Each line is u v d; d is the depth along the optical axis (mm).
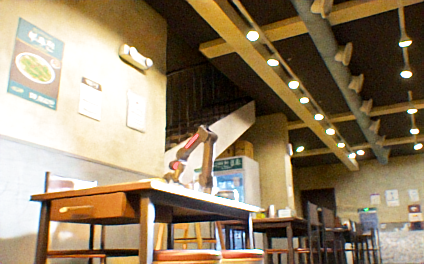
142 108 3445
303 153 9411
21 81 2386
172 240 2747
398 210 9865
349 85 5098
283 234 4105
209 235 6112
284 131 6798
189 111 6167
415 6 3933
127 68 3357
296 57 4915
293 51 4766
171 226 2764
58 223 2464
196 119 5544
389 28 4314
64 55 2736
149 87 3608
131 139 3253
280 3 3842
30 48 2484
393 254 9194
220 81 7432
